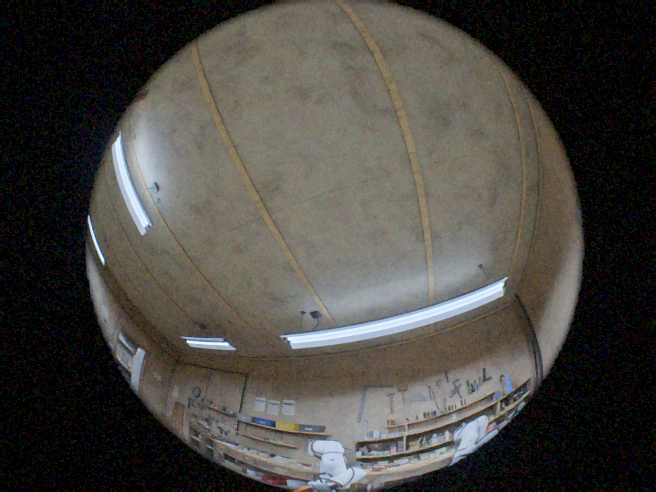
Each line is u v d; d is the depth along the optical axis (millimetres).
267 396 2676
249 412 2432
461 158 1329
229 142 1304
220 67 915
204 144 1302
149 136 1143
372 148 1355
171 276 2220
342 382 2611
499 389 1462
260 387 2850
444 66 895
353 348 2946
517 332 1947
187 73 855
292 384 2790
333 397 2442
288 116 1227
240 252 1921
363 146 1350
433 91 1051
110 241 1927
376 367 2642
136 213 1297
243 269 2051
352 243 1826
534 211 1497
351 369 2748
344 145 1351
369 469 1127
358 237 1789
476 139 1214
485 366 1892
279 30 770
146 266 2162
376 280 2079
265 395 2698
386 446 1547
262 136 1306
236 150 1357
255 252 1914
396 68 982
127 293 2817
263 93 1112
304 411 2341
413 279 2068
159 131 1145
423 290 2168
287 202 1615
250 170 1457
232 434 2000
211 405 2502
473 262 1929
